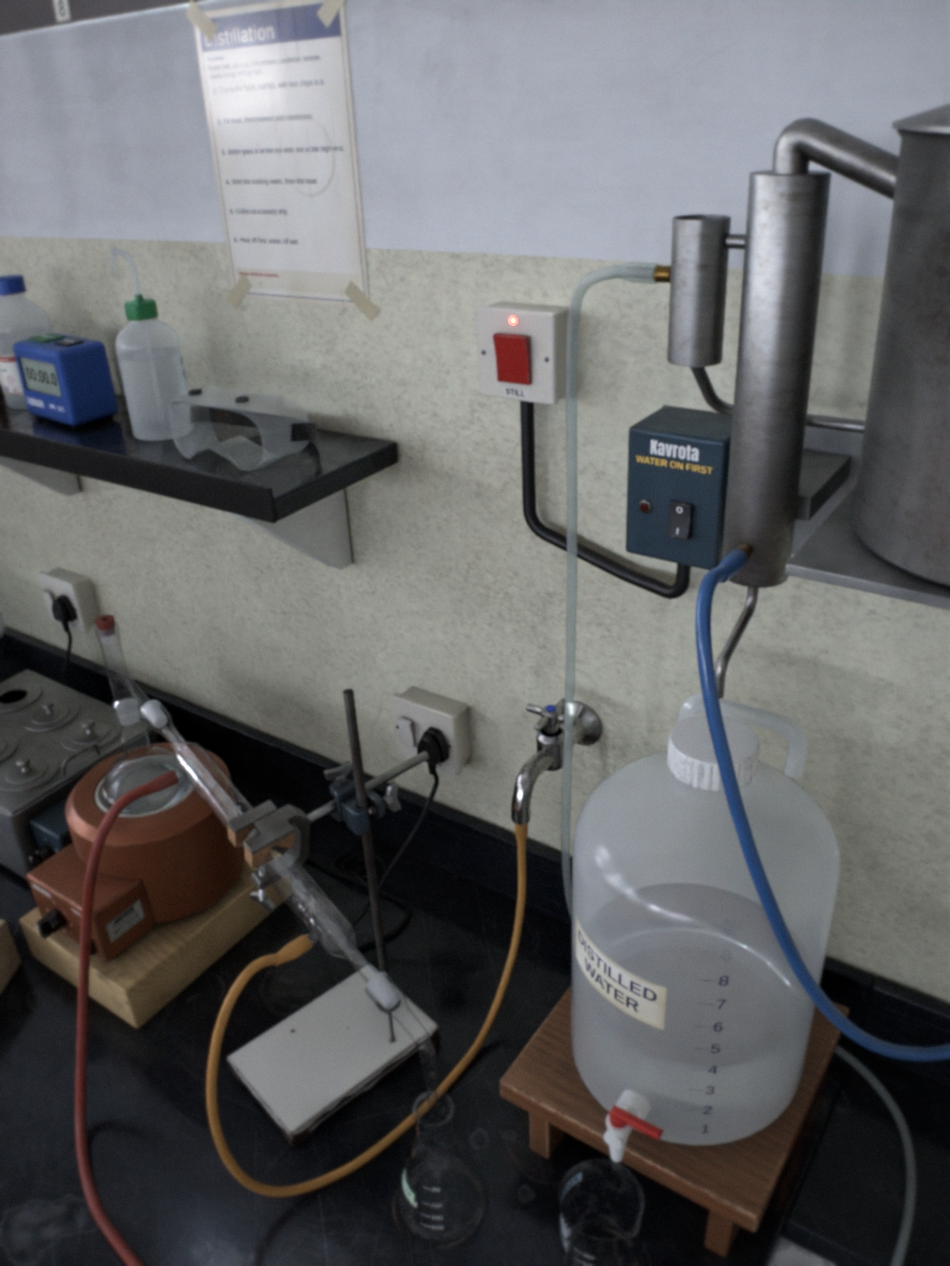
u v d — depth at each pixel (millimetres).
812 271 642
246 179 1069
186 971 1189
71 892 1130
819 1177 947
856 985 1038
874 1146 972
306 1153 997
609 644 1061
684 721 809
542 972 1196
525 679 1152
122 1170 986
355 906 1308
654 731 1077
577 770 1167
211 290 1172
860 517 650
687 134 791
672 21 760
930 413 561
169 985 1170
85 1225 935
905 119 549
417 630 1220
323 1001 1141
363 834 1009
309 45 952
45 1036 1137
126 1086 1075
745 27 733
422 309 1013
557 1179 961
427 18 873
